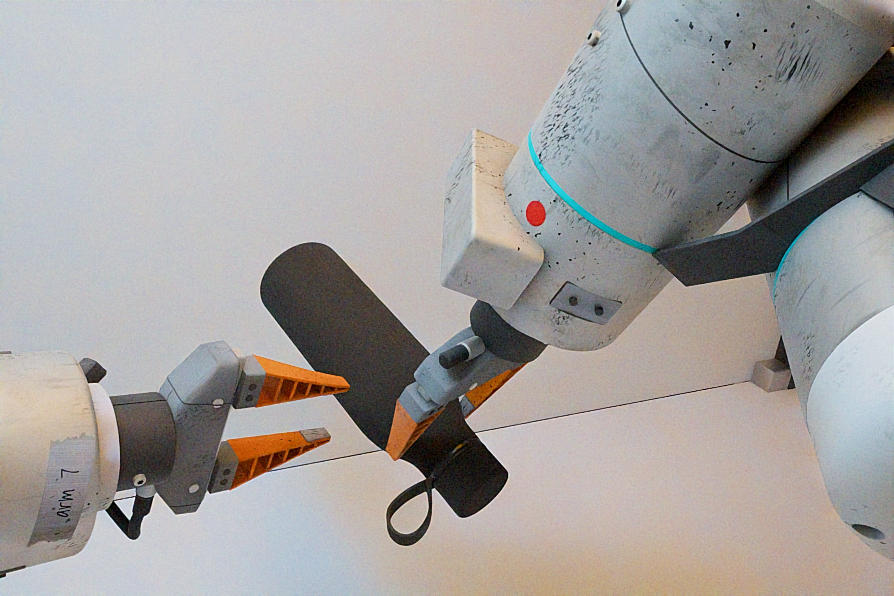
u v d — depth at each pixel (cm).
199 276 64.8
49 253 59.0
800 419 93.1
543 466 80.2
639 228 27.4
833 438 18.2
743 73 22.9
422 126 67.2
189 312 65.8
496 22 65.8
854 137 24.0
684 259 27.3
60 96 54.7
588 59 26.7
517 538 68.9
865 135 23.7
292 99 61.5
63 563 62.6
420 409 36.9
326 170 65.3
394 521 70.2
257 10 57.6
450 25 64.3
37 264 59.0
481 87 67.9
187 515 69.3
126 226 60.5
